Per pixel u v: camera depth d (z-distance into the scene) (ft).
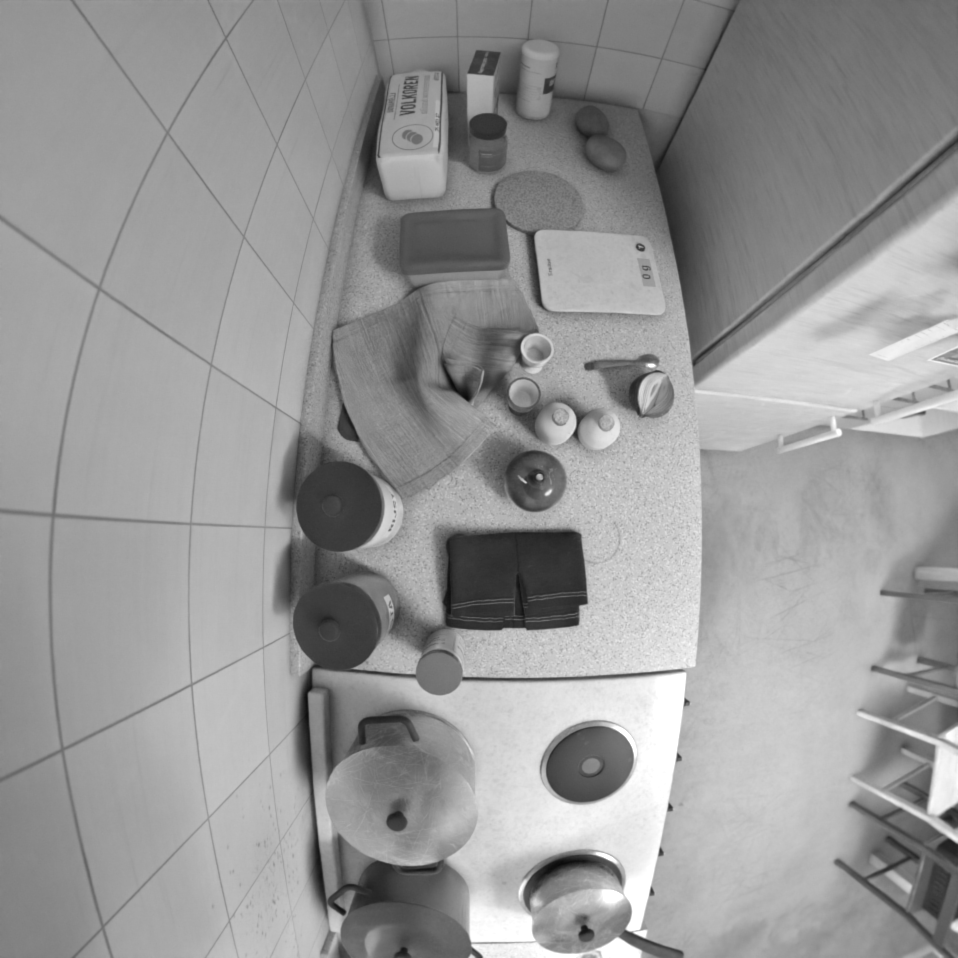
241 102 0.984
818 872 4.079
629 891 1.694
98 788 0.576
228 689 1.201
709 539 4.956
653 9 1.669
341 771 1.449
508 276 2.214
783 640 4.744
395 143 1.914
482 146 2.166
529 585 1.931
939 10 0.532
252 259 1.298
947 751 3.042
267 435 1.568
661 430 2.092
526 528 2.021
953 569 4.082
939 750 3.059
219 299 1.138
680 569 1.990
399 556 2.000
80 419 0.654
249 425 1.419
